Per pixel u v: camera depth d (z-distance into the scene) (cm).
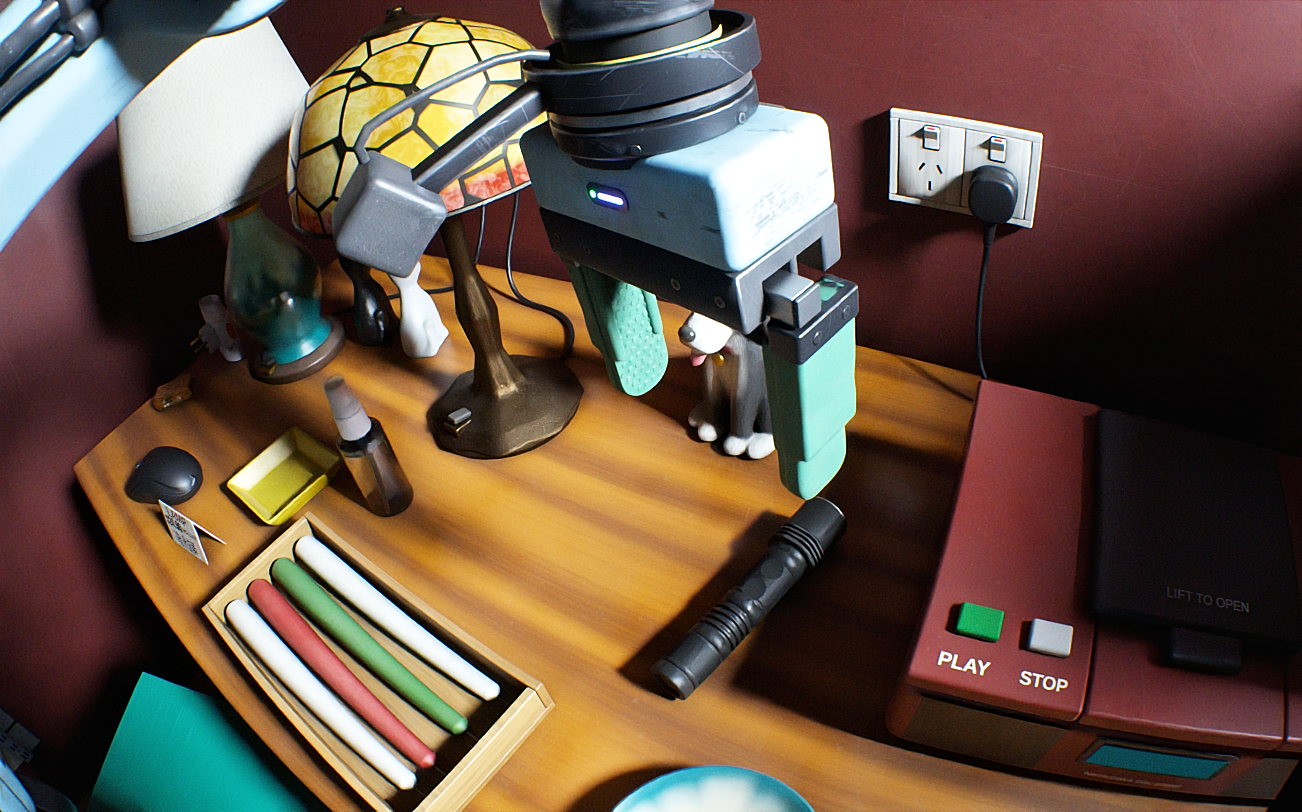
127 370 91.4
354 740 31.6
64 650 82.6
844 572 39.2
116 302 87.2
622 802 27.5
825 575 39.3
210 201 46.6
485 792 30.7
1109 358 45.0
